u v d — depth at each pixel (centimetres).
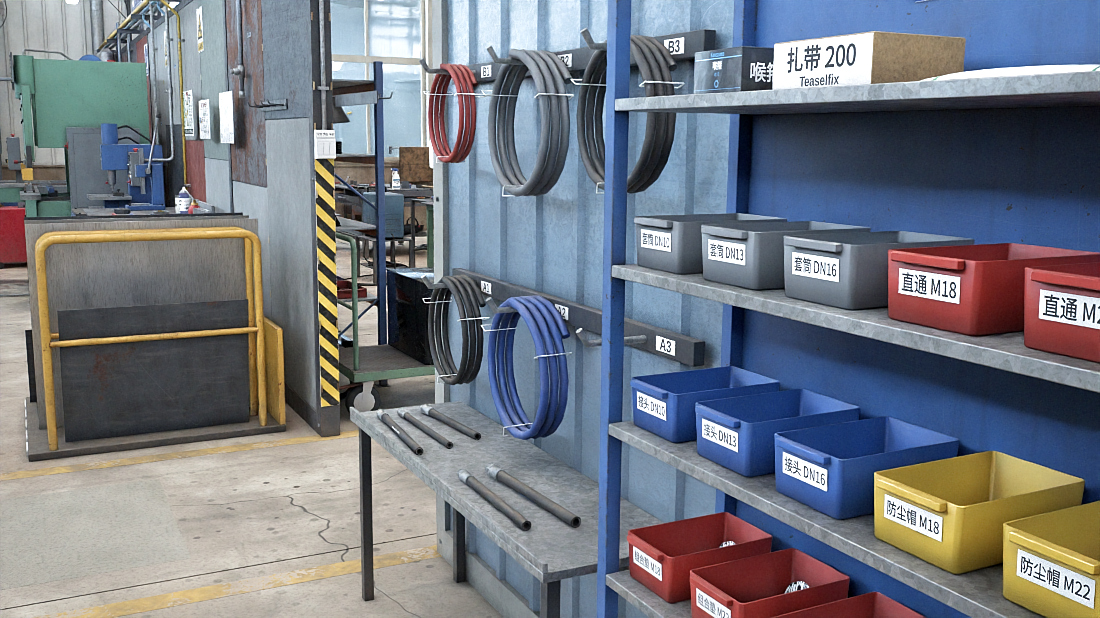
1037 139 134.1
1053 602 107.0
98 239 443.5
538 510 228.2
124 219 488.3
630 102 167.8
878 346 161.5
